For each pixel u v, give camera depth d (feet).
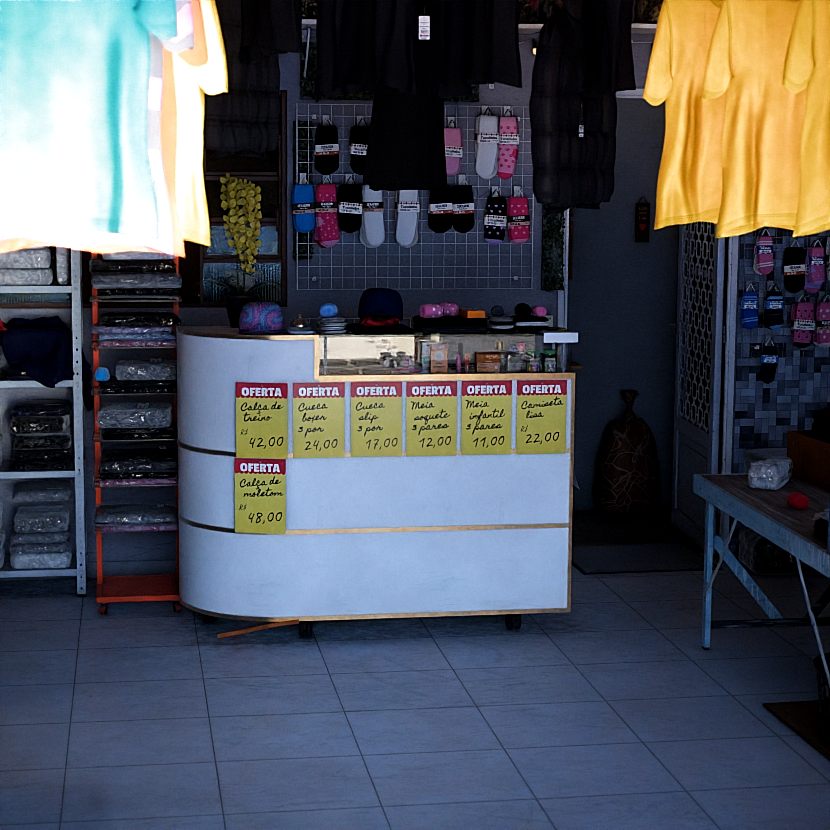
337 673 20.964
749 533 26.533
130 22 10.053
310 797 16.833
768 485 21.123
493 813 16.452
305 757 17.973
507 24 17.058
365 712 19.474
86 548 25.421
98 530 24.186
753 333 26.788
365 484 22.137
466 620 23.463
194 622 23.249
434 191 25.422
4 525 25.408
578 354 30.652
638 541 28.404
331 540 22.167
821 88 14.843
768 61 16.006
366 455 22.072
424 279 25.891
